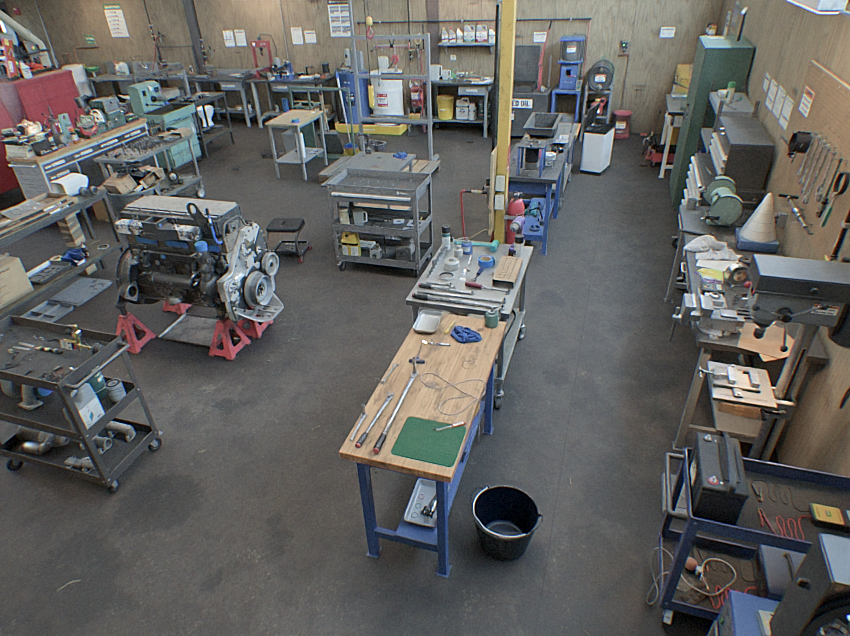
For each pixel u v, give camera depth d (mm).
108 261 6560
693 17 8630
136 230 4491
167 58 11897
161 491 3658
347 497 3548
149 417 3794
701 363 3360
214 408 4314
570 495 3477
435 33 9919
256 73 11068
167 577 3141
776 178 4424
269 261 4827
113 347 3423
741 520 2424
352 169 5911
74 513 3542
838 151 3281
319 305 5504
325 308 5452
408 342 3421
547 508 3405
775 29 5188
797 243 3826
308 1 10352
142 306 5655
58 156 7113
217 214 4370
